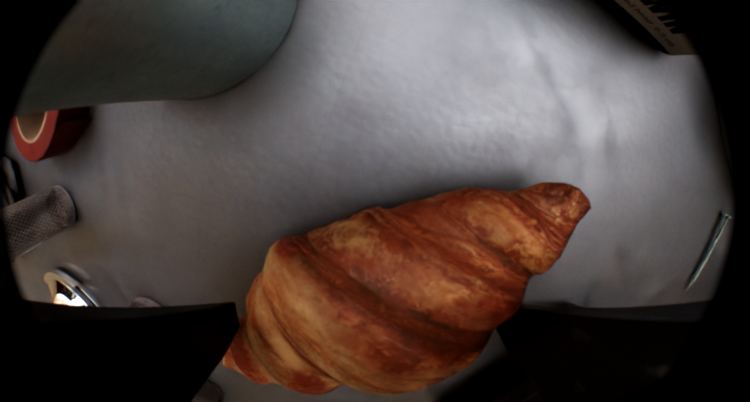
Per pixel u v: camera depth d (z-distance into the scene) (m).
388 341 0.060
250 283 0.106
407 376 0.062
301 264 0.070
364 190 0.093
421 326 0.064
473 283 0.065
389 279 0.066
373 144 0.088
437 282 0.065
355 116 0.086
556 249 0.068
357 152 0.089
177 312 0.061
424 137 0.087
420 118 0.086
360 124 0.087
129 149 0.092
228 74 0.071
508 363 0.116
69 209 0.097
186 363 0.059
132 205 0.099
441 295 0.064
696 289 0.103
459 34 0.077
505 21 0.075
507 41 0.077
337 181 0.092
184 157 0.092
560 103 0.081
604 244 0.095
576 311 0.060
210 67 0.059
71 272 0.115
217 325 0.076
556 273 0.100
